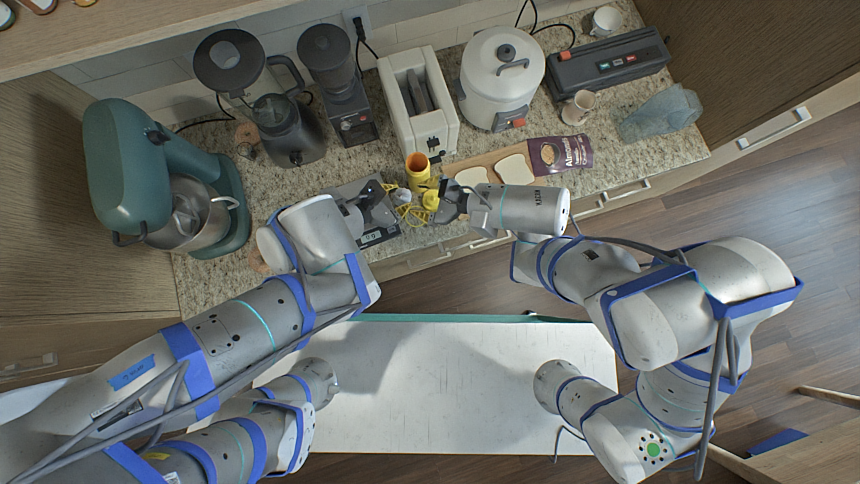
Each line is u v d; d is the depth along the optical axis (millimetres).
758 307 326
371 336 1006
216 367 337
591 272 445
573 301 522
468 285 1885
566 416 786
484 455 1720
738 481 1695
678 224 1949
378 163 1050
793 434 1691
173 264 991
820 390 1690
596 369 986
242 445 441
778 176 2004
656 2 1081
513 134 1068
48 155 728
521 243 735
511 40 891
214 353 340
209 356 335
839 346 1818
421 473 1705
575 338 1003
